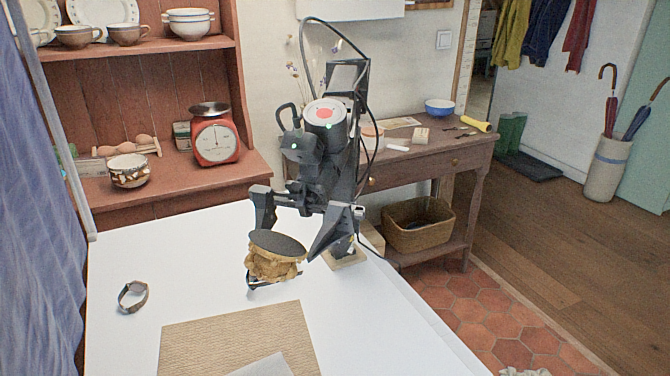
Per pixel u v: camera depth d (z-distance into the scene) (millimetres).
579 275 2253
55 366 611
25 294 559
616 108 2743
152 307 858
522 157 3551
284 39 1672
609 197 2901
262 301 874
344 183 907
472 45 2070
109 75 1439
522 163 3448
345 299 881
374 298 884
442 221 2079
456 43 2043
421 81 2052
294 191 597
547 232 2601
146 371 726
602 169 2817
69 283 820
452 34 2009
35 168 737
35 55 848
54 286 709
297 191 596
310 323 823
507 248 2456
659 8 2526
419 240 2063
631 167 2869
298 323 820
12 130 678
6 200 594
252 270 512
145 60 1466
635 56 2695
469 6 1962
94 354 756
